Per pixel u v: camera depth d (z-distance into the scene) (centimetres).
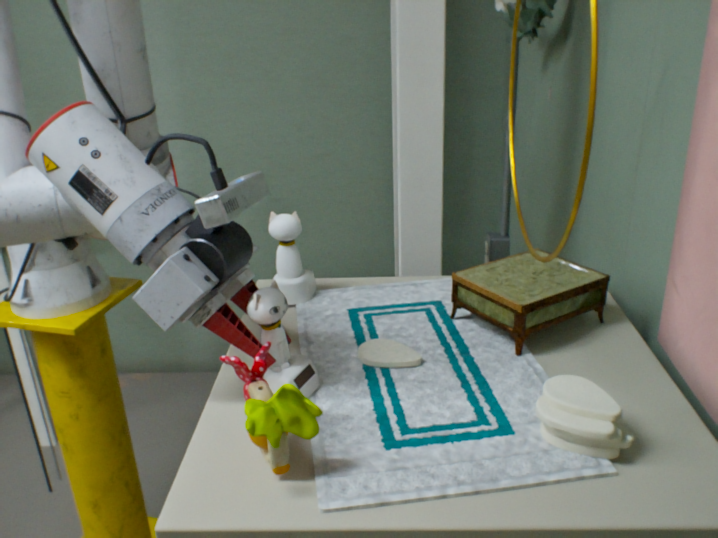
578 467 54.4
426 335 75.4
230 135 180.9
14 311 101.8
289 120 178.8
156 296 59.3
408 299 84.0
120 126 92.8
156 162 98.6
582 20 104.2
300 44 171.0
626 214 86.8
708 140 33.8
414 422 60.7
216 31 170.4
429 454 56.6
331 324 78.6
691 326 36.0
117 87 90.8
